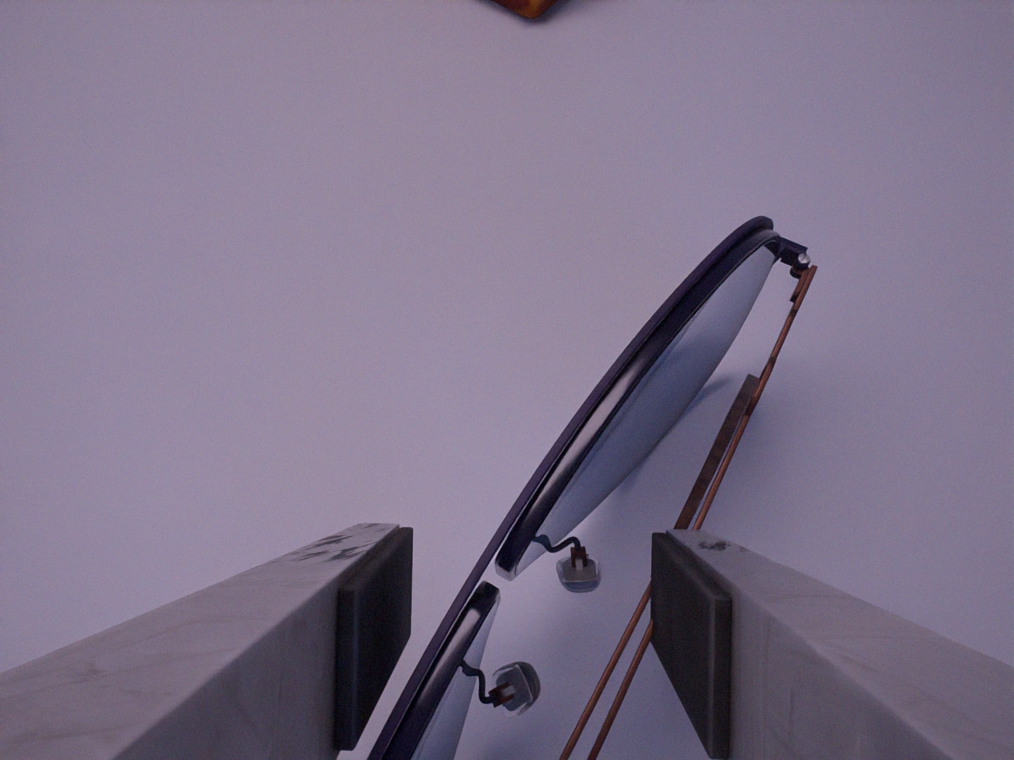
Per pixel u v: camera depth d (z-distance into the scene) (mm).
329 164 183
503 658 125
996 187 162
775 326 150
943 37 185
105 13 221
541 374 150
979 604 122
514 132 182
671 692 120
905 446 136
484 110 187
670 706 119
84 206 184
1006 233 156
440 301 161
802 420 140
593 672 123
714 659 65
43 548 142
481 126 184
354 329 159
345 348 157
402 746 67
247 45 208
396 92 193
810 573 127
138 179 187
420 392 150
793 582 66
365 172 180
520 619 128
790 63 185
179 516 142
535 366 151
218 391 155
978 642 120
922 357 144
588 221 167
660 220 166
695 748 116
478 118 186
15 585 139
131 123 197
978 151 167
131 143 193
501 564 78
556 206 170
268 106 195
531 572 131
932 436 137
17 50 217
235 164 186
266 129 191
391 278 165
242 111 195
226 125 193
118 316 167
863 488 133
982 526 128
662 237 163
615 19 199
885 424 138
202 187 183
